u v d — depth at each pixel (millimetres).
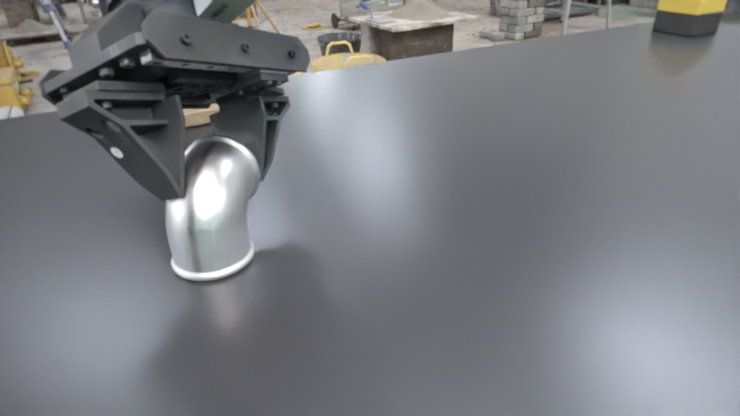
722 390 194
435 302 243
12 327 235
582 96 521
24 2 4996
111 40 221
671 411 186
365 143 423
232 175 262
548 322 229
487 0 6567
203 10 241
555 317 232
